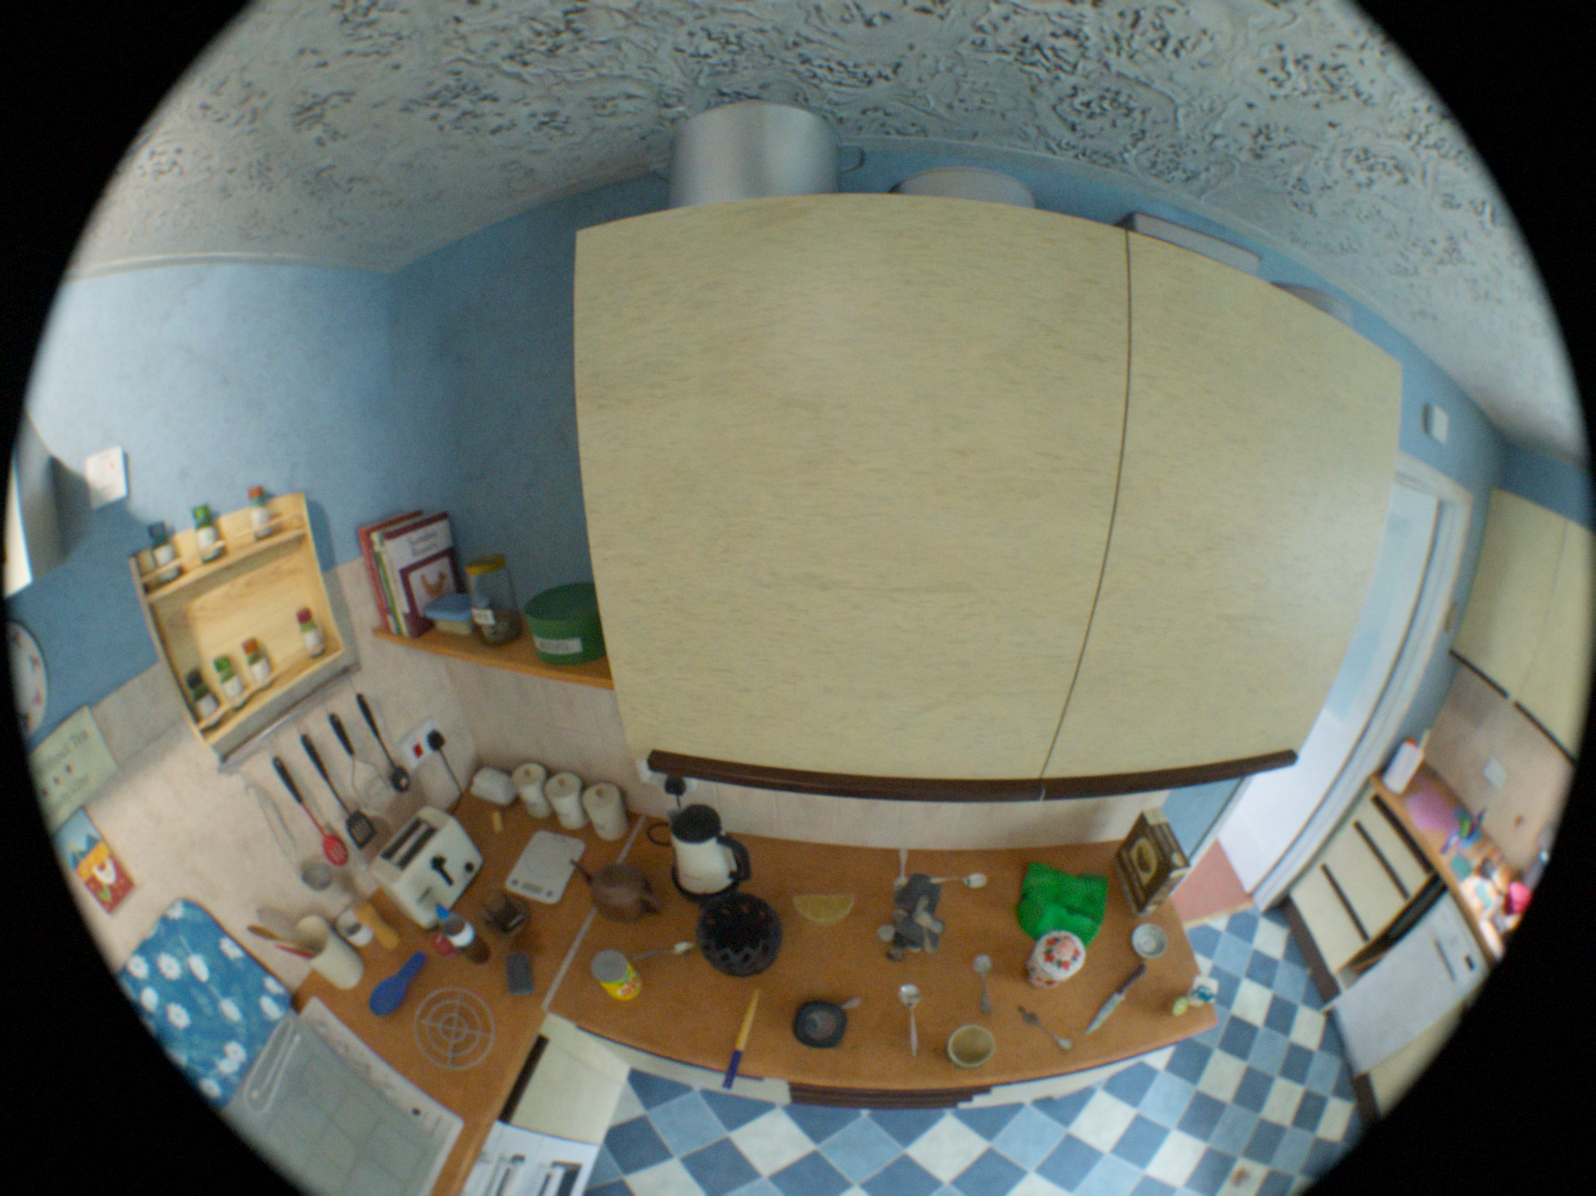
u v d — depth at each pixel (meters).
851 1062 0.533
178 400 0.253
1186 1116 0.416
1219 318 0.324
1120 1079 0.699
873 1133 0.731
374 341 0.723
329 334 0.588
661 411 0.455
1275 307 0.295
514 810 1.076
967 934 0.790
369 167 0.301
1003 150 0.488
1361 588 0.372
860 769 0.581
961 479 0.438
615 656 0.573
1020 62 0.276
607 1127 0.673
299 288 0.463
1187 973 0.535
